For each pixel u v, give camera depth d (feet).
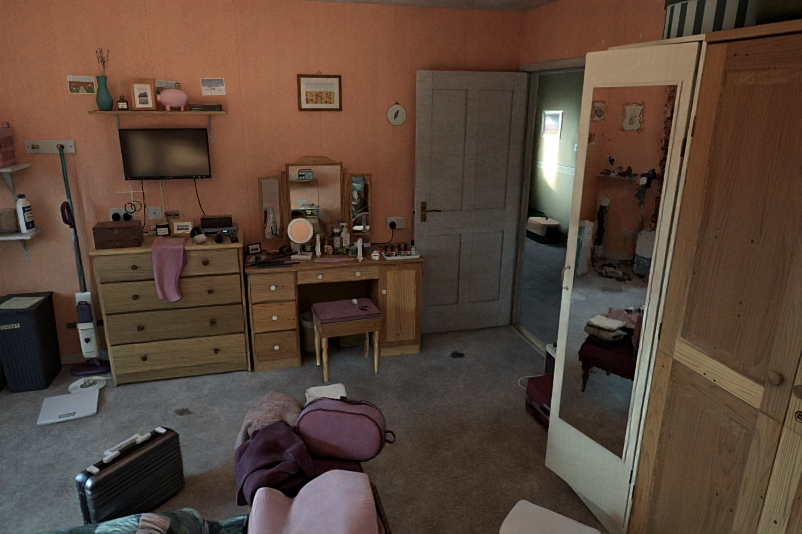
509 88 12.775
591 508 8.050
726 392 5.522
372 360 12.694
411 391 11.351
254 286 11.500
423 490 8.465
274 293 11.658
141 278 10.853
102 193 11.617
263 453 6.948
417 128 12.477
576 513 8.017
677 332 6.121
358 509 5.772
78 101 11.014
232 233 11.746
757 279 5.094
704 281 5.701
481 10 12.586
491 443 9.644
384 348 12.805
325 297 13.531
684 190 5.876
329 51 11.983
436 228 13.318
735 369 5.408
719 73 5.342
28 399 10.930
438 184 13.050
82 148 11.275
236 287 11.405
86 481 7.080
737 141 5.202
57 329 12.175
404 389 11.428
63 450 9.355
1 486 8.476
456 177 13.119
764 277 5.022
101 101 10.701
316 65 11.996
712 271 5.592
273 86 11.890
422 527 7.729
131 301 10.930
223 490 8.429
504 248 13.971
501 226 13.767
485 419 10.372
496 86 12.679
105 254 10.505
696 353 5.870
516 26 12.907
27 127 10.914
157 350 11.354
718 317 5.558
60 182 11.349
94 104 11.103
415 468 8.971
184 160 11.510
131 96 11.235
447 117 12.633
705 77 5.507
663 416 6.433
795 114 4.633
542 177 24.999
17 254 11.529
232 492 8.388
